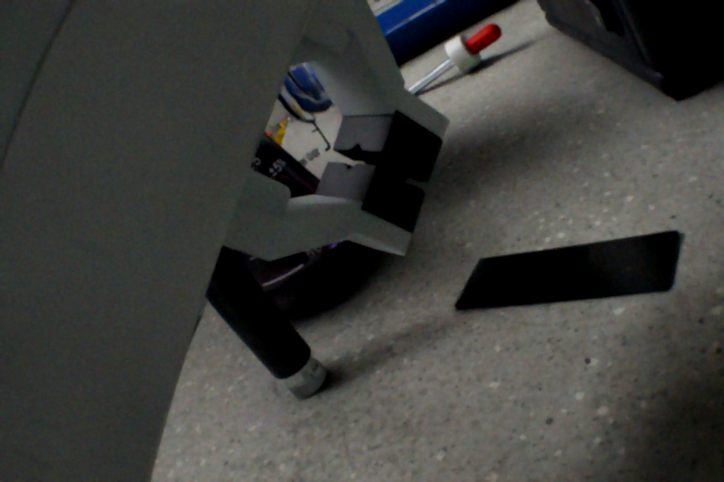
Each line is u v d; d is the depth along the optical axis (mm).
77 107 74
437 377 181
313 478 173
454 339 192
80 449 79
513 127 303
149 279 84
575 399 143
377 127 125
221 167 90
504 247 219
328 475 171
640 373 137
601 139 242
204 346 296
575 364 153
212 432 225
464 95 390
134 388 85
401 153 124
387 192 123
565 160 245
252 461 196
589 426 134
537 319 177
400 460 160
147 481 89
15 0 66
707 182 178
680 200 180
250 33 89
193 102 85
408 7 731
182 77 83
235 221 101
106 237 80
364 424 182
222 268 187
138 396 85
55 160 73
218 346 287
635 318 153
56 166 73
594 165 229
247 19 88
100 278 80
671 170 195
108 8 74
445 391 174
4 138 70
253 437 208
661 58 220
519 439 143
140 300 84
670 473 109
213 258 92
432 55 540
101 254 79
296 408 208
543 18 446
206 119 87
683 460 109
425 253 248
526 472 134
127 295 83
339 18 108
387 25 740
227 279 188
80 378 79
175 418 251
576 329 164
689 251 160
